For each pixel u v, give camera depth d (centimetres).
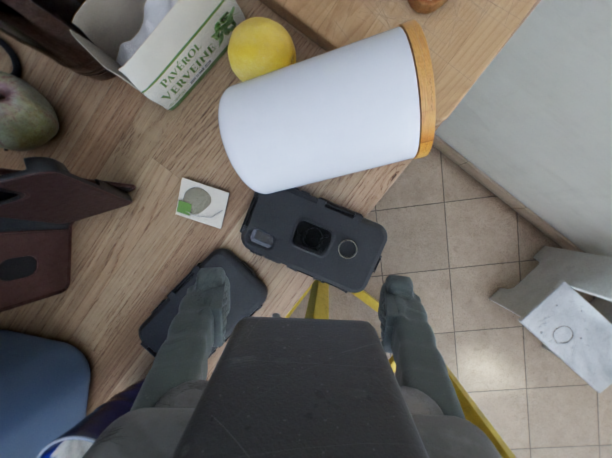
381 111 18.3
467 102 79.3
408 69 17.3
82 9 21.9
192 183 30.1
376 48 18.1
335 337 5.2
